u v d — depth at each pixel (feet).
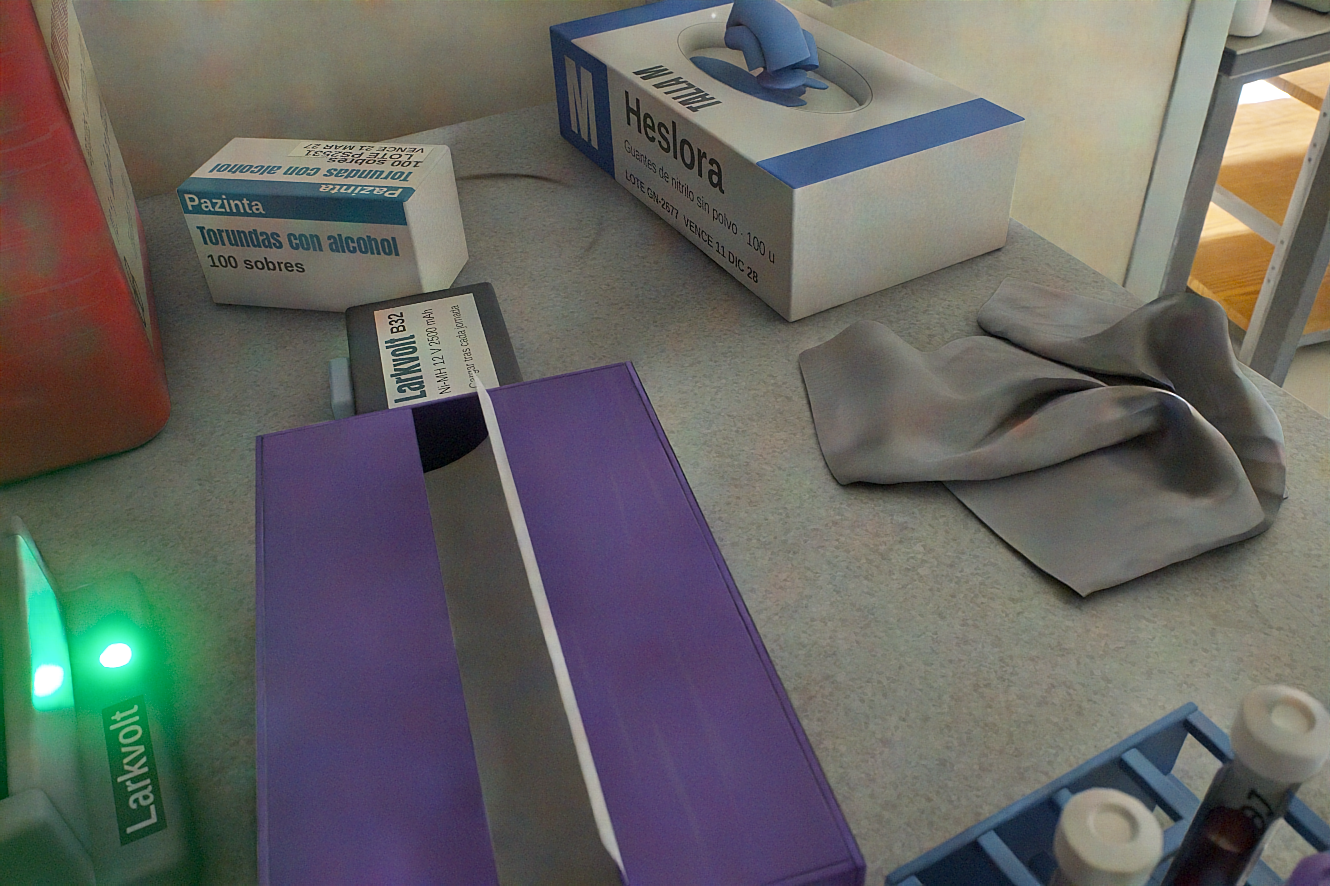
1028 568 1.203
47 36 1.201
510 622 0.912
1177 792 0.770
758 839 0.698
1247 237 7.096
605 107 1.898
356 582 0.889
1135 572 1.159
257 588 0.888
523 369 1.535
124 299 1.332
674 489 0.958
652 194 1.852
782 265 1.552
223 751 1.064
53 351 1.298
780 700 0.781
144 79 1.998
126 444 1.413
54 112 1.171
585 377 1.092
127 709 1.040
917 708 1.068
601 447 1.007
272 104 2.125
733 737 0.759
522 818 0.782
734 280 1.692
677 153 1.719
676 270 1.722
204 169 1.622
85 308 1.286
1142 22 3.008
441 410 1.079
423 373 1.342
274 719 0.787
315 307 1.666
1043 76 2.961
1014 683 1.085
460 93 2.280
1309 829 0.743
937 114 1.620
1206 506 1.172
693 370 1.515
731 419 1.428
